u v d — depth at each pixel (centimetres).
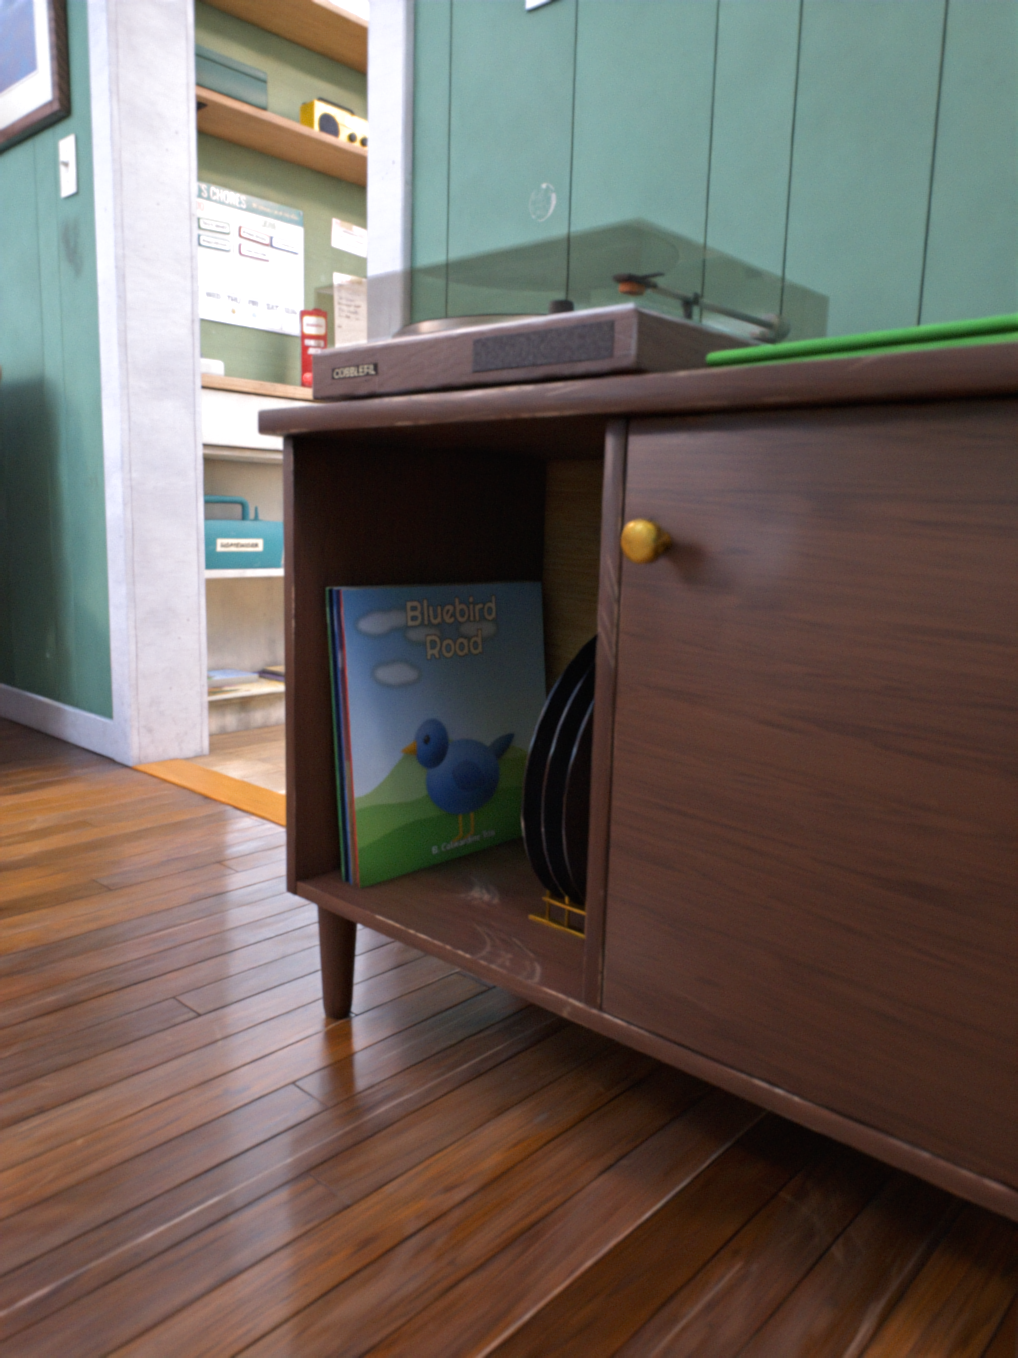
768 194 107.4
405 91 140.5
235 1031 106.8
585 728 85.7
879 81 98.6
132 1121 90.6
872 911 64.1
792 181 105.5
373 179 146.0
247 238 261.2
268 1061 101.2
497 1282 72.7
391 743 108.3
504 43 129.6
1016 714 57.1
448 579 118.7
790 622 66.0
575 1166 86.0
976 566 57.8
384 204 145.0
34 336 229.9
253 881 150.4
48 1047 102.6
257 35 257.2
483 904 102.4
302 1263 74.0
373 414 88.6
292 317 274.7
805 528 64.6
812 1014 67.7
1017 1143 59.5
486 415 79.5
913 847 61.9
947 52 94.2
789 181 105.9
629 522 73.8
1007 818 58.0
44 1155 85.5
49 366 226.3
